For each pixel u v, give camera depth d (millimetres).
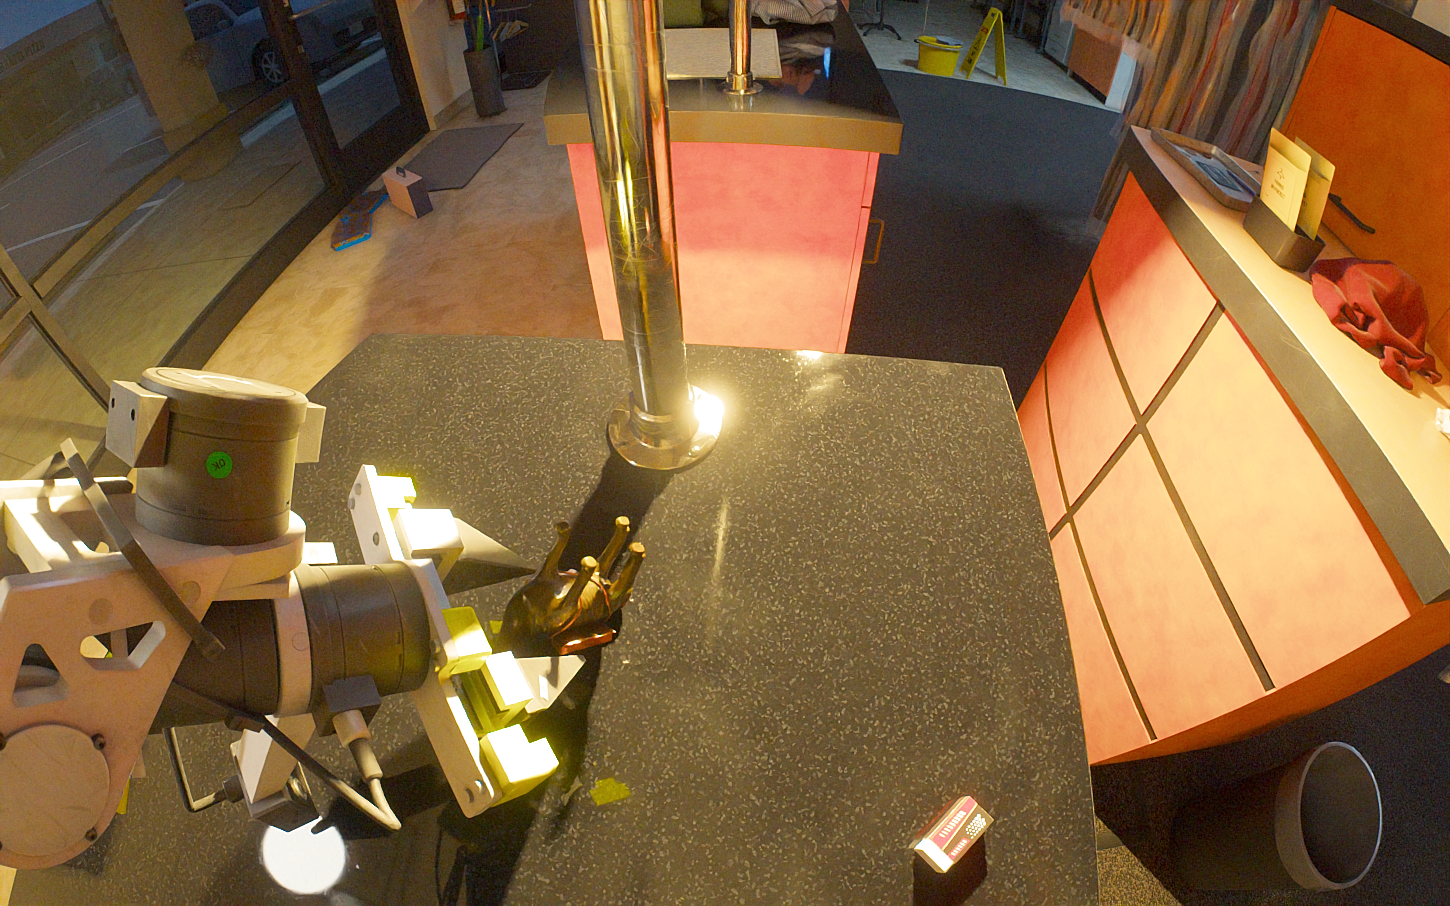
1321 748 572
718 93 895
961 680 290
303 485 381
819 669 299
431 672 193
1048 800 240
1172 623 671
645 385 359
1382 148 480
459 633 198
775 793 256
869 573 337
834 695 289
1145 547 743
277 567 142
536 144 2971
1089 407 947
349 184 2677
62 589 70
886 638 309
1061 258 2183
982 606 318
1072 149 3067
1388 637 348
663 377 353
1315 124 617
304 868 211
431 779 255
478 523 362
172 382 115
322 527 357
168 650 98
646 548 351
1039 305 1960
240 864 204
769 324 1249
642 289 300
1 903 470
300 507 368
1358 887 585
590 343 475
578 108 869
